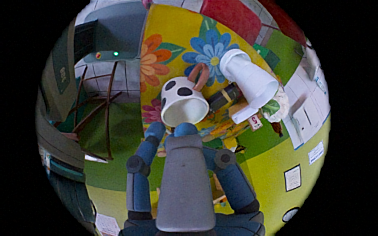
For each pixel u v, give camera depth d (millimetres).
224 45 127
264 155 749
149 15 67
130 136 791
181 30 100
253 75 102
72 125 463
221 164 67
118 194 444
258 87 95
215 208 565
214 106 251
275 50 463
